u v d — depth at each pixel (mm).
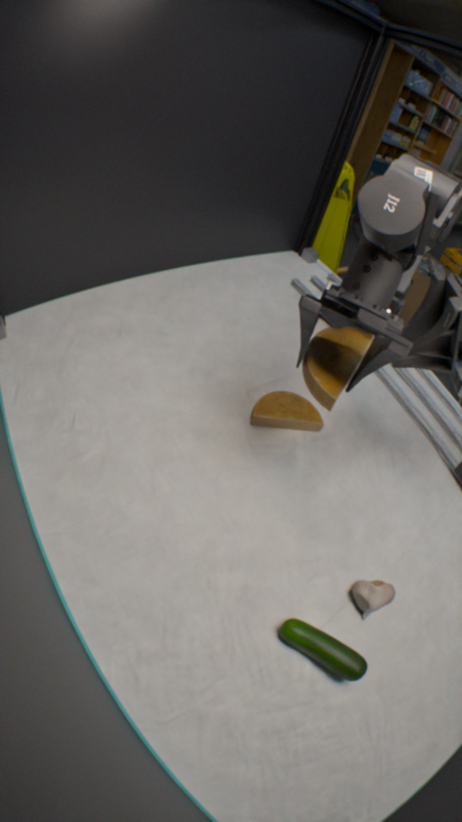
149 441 565
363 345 425
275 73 477
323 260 1535
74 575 423
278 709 367
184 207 701
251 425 622
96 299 728
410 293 1962
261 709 365
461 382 377
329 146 714
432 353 362
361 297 298
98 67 334
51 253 610
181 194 666
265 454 595
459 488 637
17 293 631
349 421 673
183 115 499
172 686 366
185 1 269
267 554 499
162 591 440
